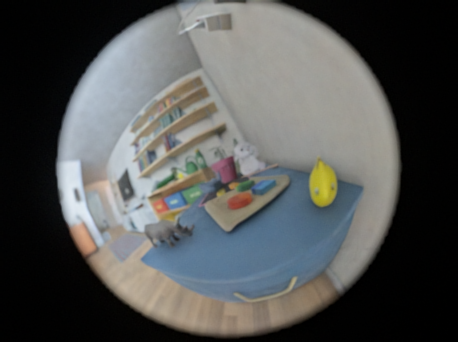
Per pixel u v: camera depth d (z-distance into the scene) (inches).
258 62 6.77
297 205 5.09
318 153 6.89
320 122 5.02
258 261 2.64
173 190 51.51
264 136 21.12
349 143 2.66
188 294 5.43
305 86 4.22
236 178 23.44
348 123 2.17
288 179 8.50
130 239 30.19
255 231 4.91
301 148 9.76
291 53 2.49
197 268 2.86
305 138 8.22
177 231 5.48
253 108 18.56
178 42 14.34
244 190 11.03
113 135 43.54
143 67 17.74
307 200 4.83
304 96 5.13
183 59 30.07
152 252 4.03
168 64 28.06
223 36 5.38
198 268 2.86
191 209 13.90
